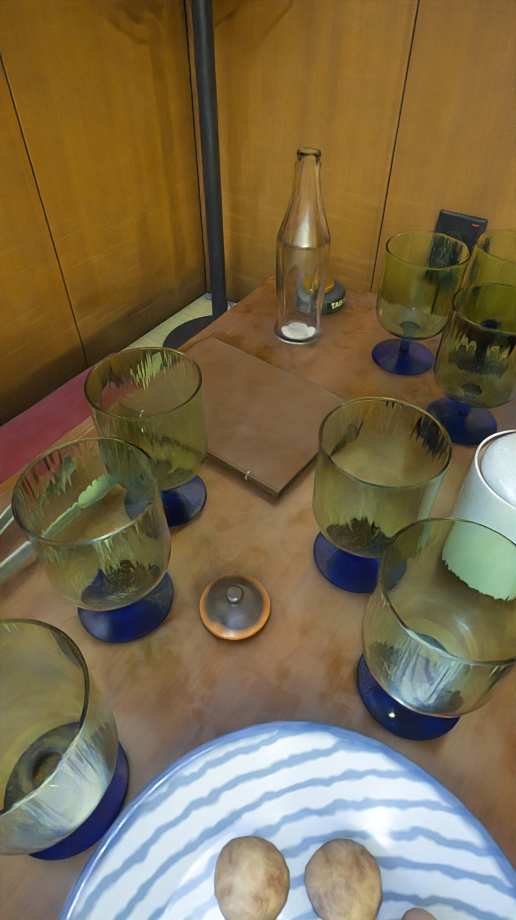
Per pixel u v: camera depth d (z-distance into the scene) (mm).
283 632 412
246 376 618
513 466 368
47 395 1118
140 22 948
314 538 474
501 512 365
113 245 1103
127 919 283
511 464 370
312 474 528
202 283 1410
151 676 389
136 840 302
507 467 369
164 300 1309
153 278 1244
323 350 677
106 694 380
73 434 567
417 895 295
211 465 536
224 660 397
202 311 1369
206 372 624
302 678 388
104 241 1079
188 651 402
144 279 1221
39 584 441
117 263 1133
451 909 288
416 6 818
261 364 635
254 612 409
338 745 334
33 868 311
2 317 956
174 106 1090
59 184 944
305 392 598
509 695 380
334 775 328
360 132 974
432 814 312
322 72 949
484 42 798
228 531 479
